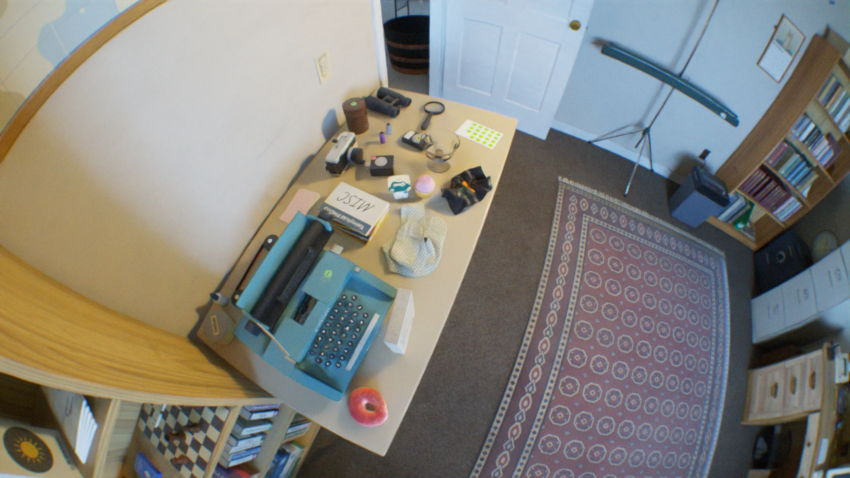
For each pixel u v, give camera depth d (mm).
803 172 770
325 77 851
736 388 989
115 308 390
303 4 607
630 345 1266
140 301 460
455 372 1268
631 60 1218
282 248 656
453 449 1078
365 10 864
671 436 951
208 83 479
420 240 772
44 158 181
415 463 1045
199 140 522
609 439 1020
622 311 1369
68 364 140
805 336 697
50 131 178
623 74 1472
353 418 547
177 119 443
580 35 1262
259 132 698
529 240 1617
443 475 1011
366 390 576
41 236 200
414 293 715
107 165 319
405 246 772
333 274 648
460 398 1204
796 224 1144
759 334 1067
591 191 1801
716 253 1518
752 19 575
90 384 155
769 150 912
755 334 1119
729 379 1038
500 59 1669
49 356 115
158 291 512
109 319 328
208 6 372
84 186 279
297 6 593
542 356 1281
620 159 1975
